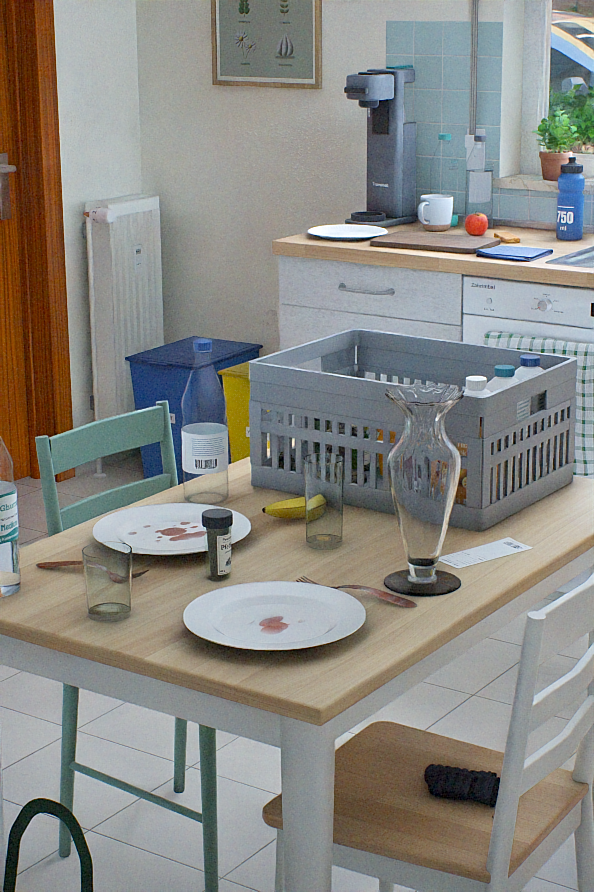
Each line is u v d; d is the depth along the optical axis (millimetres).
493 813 2455
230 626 2369
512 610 2671
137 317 5638
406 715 3838
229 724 2283
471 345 3093
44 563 2633
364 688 2197
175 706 2333
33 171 5349
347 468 2898
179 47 5529
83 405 5673
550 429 2928
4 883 2478
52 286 5440
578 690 2346
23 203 5396
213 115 5515
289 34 5261
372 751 2653
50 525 3048
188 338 5700
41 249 5407
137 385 5443
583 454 4296
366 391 2836
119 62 5568
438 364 3146
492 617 2614
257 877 3158
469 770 2587
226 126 5495
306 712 2127
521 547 2694
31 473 5654
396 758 2628
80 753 3665
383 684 2239
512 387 2782
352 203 5287
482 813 2455
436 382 3158
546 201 4905
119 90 5589
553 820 2438
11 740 3730
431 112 5053
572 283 4248
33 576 2586
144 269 5644
